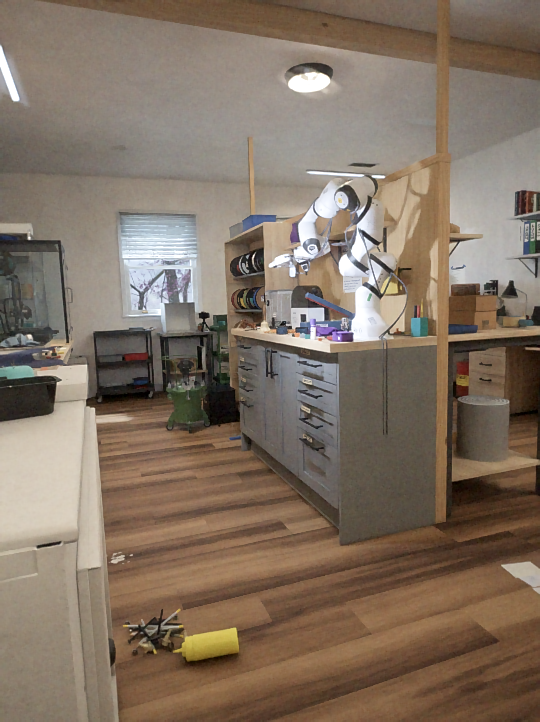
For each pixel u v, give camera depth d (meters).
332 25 2.573
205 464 3.252
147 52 2.895
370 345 2.068
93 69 3.080
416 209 2.254
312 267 3.342
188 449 3.601
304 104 3.745
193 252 6.118
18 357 2.502
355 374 2.057
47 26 2.594
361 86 3.461
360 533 2.151
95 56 2.921
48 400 0.760
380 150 4.983
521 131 4.539
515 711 1.250
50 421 0.722
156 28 2.648
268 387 2.895
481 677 1.365
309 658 1.460
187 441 3.812
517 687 1.326
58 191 5.455
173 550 2.129
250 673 1.409
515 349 4.159
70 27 2.610
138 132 4.226
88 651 0.494
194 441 3.805
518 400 4.231
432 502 2.270
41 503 0.418
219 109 3.785
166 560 2.048
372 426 2.114
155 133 4.265
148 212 5.733
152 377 5.574
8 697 0.366
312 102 3.712
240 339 3.307
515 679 1.354
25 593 0.362
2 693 0.364
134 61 2.997
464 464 2.512
